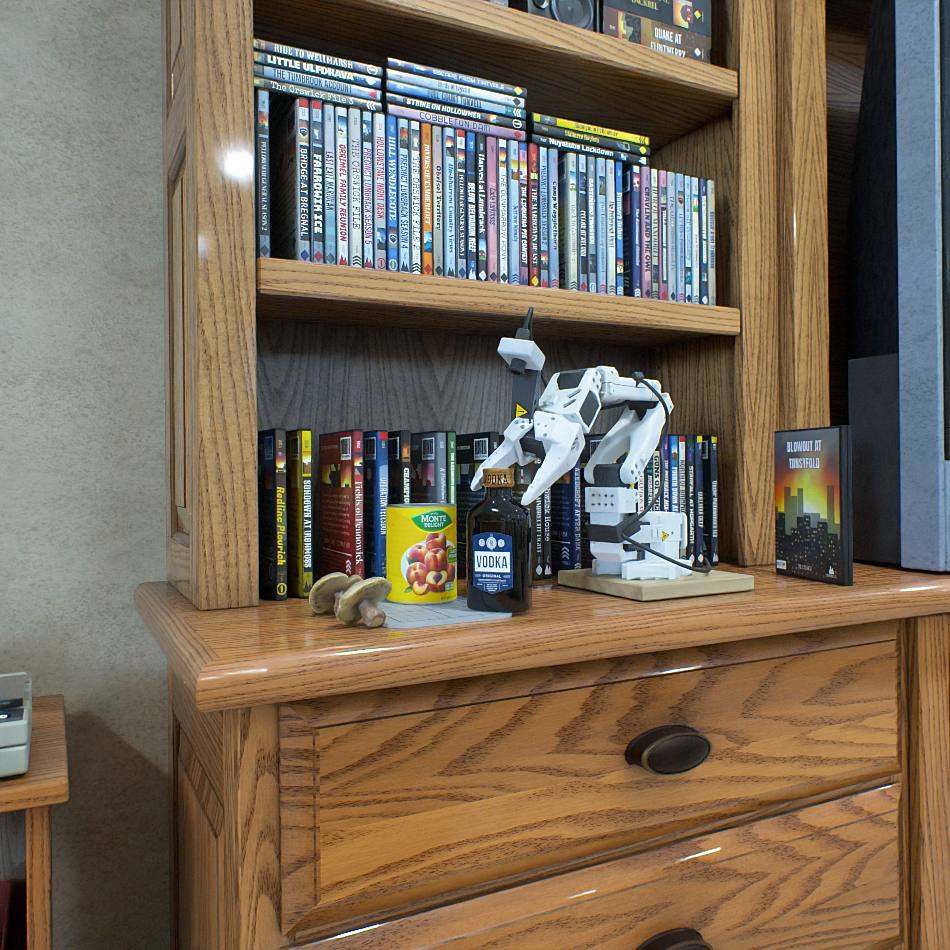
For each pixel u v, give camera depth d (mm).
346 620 754
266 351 1145
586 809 803
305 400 1170
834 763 960
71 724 1049
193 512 875
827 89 1656
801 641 947
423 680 690
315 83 932
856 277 1540
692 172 1349
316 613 824
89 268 1061
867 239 1427
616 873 829
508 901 773
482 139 1028
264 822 682
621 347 1421
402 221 976
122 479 1078
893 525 1163
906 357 1105
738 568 1164
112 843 1070
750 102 1192
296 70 923
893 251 1236
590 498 934
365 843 701
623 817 823
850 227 1602
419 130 988
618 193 1121
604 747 813
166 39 1048
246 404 865
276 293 885
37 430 1034
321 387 1181
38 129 1036
